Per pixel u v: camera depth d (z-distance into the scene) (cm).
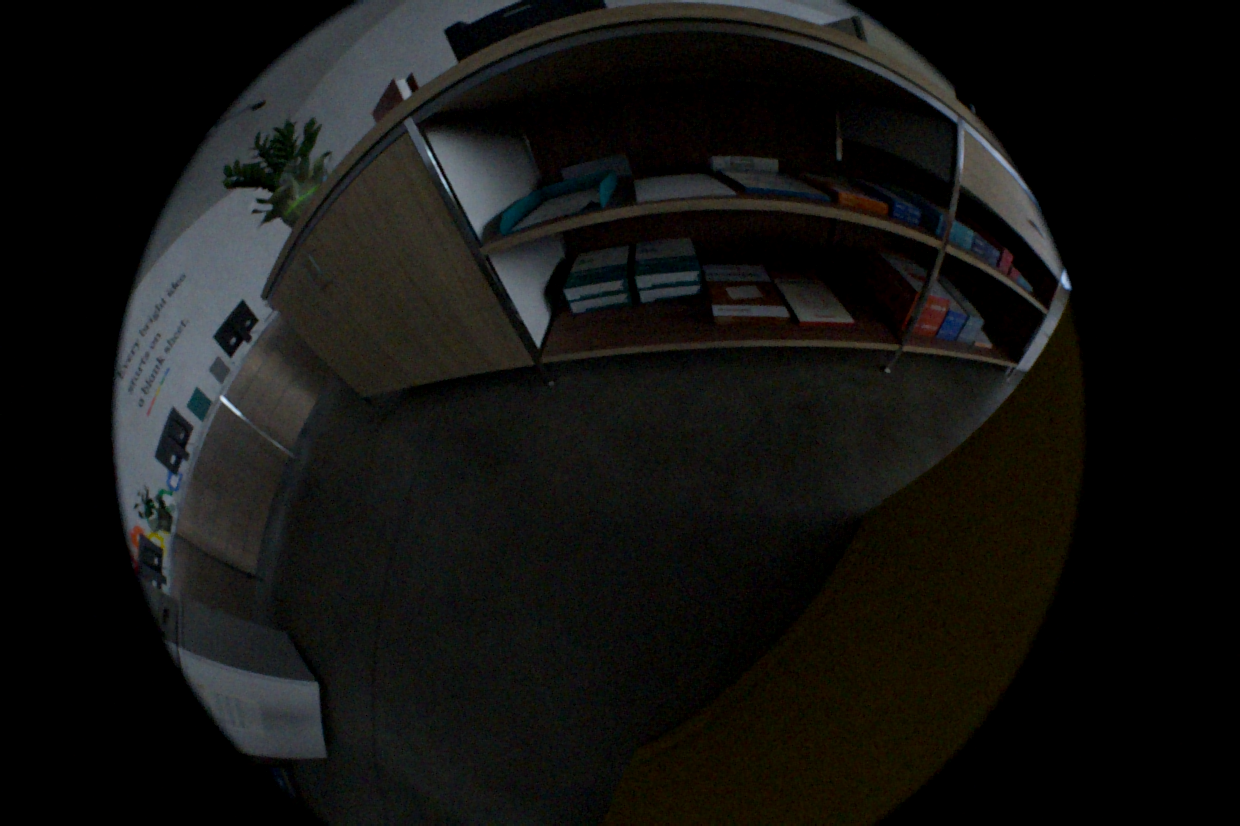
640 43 18.9
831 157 48.7
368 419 124.9
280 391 121.8
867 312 63.6
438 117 30.0
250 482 90.3
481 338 80.3
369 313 70.9
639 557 59.5
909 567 18.8
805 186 39.6
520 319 74.3
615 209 45.7
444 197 42.2
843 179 42.2
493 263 64.1
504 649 52.6
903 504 30.4
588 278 86.7
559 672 47.5
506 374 107.1
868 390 63.1
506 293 67.0
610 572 59.1
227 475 69.9
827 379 69.8
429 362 91.8
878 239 67.4
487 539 70.8
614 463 74.5
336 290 60.8
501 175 61.4
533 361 87.5
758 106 43.3
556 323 94.8
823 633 27.5
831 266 80.9
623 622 52.0
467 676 48.8
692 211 88.6
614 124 61.8
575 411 87.6
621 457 74.9
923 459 45.5
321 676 45.0
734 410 73.5
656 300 87.0
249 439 93.0
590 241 106.9
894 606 16.7
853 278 74.2
